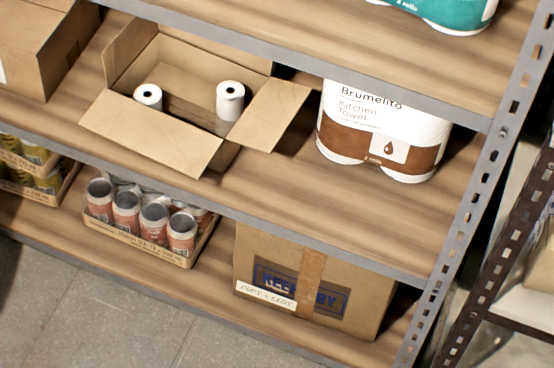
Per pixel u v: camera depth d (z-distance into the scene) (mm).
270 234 1643
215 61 1607
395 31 1187
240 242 1704
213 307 1861
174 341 1950
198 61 1630
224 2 1197
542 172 1159
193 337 1959
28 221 1954
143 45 1585
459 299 1922
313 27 1180
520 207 1229
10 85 1606
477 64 1161
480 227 1984
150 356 1924
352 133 1499
